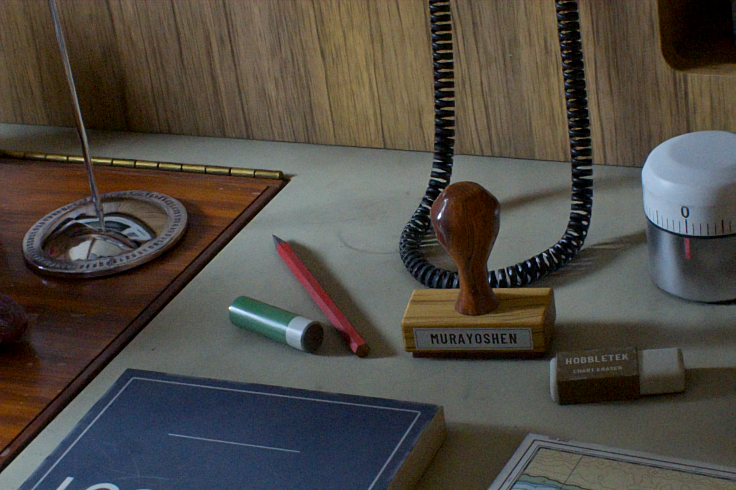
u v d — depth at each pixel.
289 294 0.858
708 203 0.769
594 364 0.743
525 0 0.903
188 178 0.990
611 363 0.742
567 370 0.742
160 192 0.978
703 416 0.720
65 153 1.043
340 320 0.816
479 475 0.707
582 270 0.838
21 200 0.995
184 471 0.710
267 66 0.991
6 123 1.097
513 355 0.779
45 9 1.039
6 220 0.975
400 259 0.873
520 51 0.919
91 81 1.051
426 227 0.886
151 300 0.872
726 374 0.744
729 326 0.776
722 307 0.791
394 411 0.727
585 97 0.841
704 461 0.693
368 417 0.726
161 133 1.048
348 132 0.989
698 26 0.934
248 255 0.899
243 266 0.889
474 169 0.948
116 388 0.773
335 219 0.920
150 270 0.899
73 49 1.045
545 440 0.714
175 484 0.703
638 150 0.917
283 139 1.011
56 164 1.030
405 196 0.931
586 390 0.738
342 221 0.917
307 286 0.852
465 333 0.775
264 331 0.816
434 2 0.890
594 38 0.897
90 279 0.900
